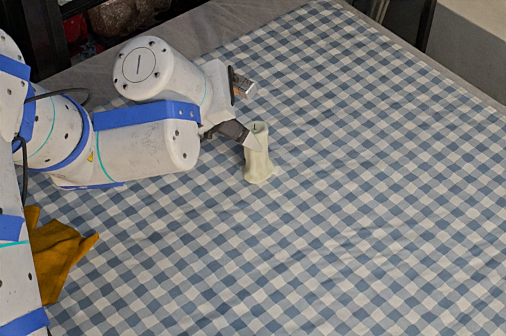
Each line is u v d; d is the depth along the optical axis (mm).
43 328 989
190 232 1686
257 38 2126
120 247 1658
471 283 1607
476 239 1683
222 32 2143
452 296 1586
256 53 2084
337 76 2027
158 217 1712
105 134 1376
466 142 1875
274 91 1986
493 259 1649
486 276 1618
